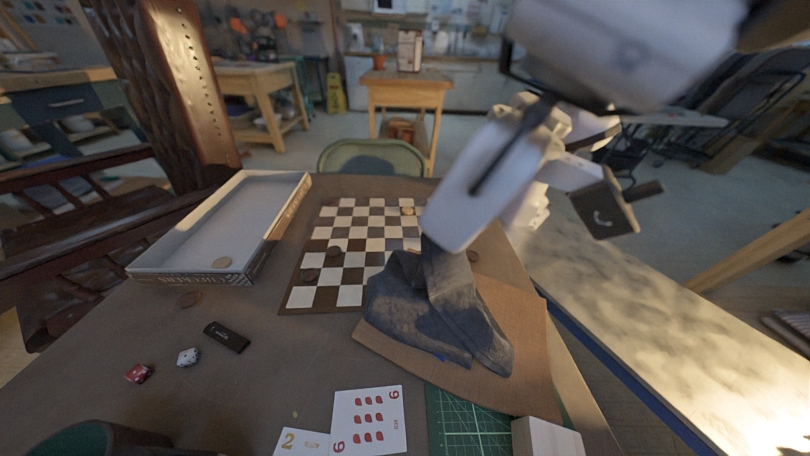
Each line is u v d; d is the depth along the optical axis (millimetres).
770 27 127
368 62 3633
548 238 736
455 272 272
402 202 602
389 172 835
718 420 384
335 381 284
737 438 366
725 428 376
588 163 156
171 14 527
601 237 151
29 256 467
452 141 3112
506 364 296
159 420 249
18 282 457
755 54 2004
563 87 116
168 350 304
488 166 92
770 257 784
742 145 2338
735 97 2113
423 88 1615
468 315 331
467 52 3997
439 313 337
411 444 242
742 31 81
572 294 571
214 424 248
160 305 353
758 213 1955
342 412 259
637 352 466
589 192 142
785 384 430
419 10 3421
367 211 564
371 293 356
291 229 504
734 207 2019
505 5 3590
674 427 406
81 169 825
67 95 1030
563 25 70
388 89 1622
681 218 1851
